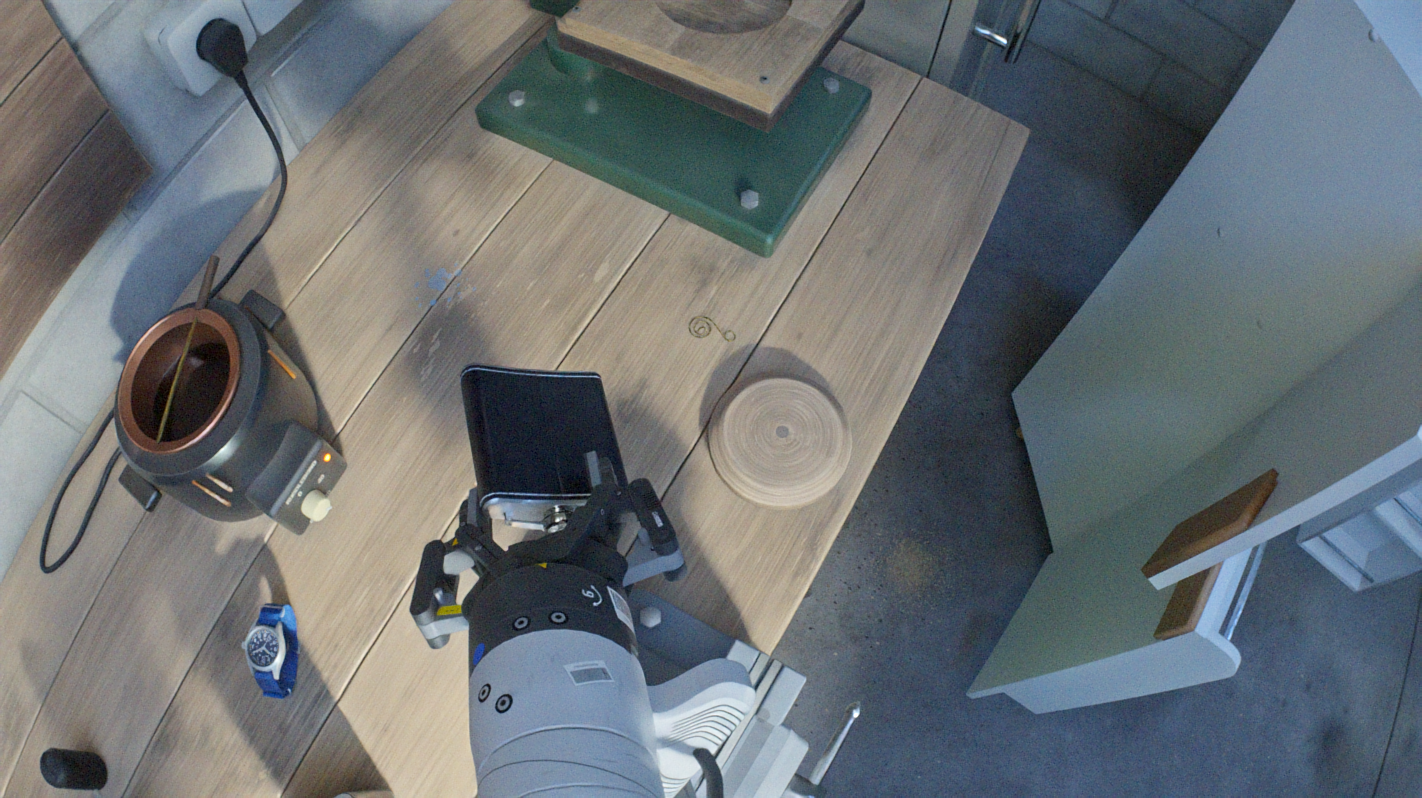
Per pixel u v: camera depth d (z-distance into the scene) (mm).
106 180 564
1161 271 984
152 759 563
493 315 743
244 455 572
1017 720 1434
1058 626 1083
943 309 759
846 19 681
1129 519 1074
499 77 864
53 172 501
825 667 1474
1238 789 1356
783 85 620
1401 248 549
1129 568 949
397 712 602
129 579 628
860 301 759
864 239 787
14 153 450
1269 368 786
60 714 567
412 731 597
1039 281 1818
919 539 1574
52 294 556
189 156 674
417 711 604
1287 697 1432
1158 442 1044
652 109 801
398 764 585
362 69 846
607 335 738
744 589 653
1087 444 1254
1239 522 531
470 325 739
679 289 759
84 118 506
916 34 865
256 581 637
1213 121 1980
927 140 842
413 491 676
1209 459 889
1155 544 909
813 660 1479
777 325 747
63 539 636
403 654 622
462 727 601
